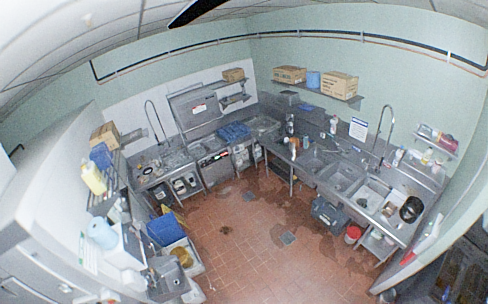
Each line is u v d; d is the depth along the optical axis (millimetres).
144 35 2005
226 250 2528
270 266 2226
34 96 1543
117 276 962
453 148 914
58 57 831
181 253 2443
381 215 1624
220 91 3417
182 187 3253
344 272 1904
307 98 2695
